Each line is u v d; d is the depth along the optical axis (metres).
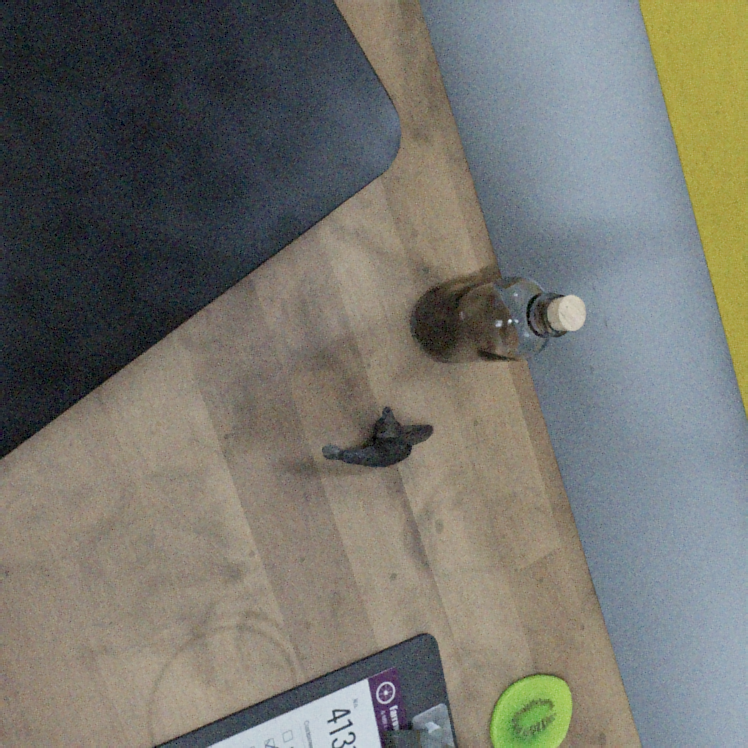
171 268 0.361
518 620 0.526
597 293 0.620
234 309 0.444
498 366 0.520
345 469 0.473
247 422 0.447
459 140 0.509
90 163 0.346
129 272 0.353
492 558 0.517
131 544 0.420
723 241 0.498
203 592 0.436
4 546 0.393
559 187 0.614
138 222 0.355
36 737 0.399
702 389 0.577
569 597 0.544
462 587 0.507
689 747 0.711
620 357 0.624
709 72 0.470
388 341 0.486
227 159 0.373
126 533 0.419
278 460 0.455
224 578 0.441
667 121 0.528
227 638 0.441
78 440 0.409
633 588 0.698
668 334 0.583
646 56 0.525
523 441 0.528
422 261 0.496
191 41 0.366
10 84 0.333
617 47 0.538
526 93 0.609
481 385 0.514
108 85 0.350
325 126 0.394
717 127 0.477
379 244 0.483
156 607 0.425
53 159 0.340
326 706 0.462
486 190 0.674
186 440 0.432
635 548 0.680
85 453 0.410
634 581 0.694
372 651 0.480
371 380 0.481
